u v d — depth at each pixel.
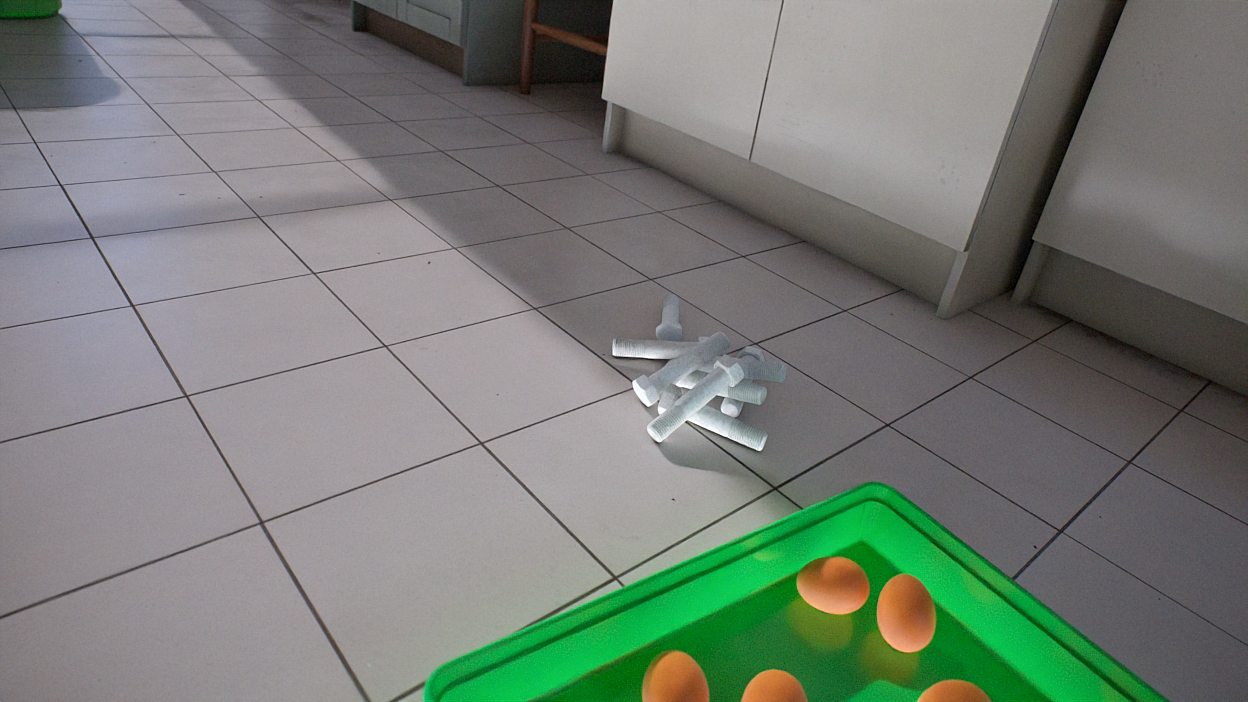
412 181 1.339
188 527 0.604
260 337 0.851
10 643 0.500
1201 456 0.928
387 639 0.544
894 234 1.238
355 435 0.732
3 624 0.510
